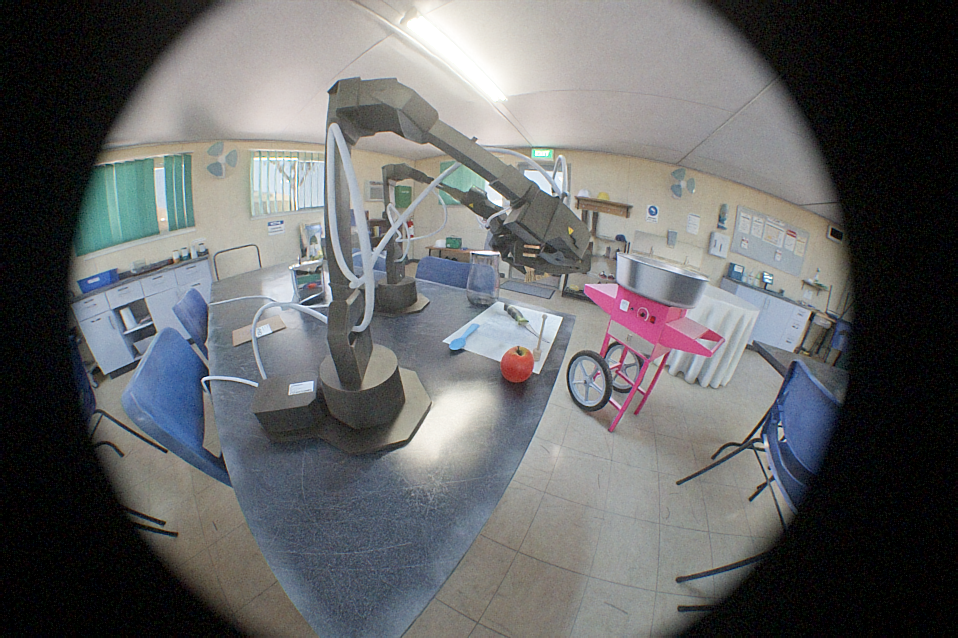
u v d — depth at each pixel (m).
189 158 1.046
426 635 0.229
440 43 0.821
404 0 0.471
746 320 0.909
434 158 3.999
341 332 0.243
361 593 0.091
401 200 4.123
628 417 1.097
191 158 1.071
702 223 1.957
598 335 2.138
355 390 0.263
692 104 0.750
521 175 0.229
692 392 1.173
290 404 0.248
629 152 2.165
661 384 1.332
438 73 1.216
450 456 0.266
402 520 0.175
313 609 0.063
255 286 0.927
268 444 0.222
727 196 1.579
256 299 0.752
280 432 0.241
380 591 0.097
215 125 1.004
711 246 1.917
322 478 0.203
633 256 1.078
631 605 0.217
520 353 0.416
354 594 0.088
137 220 0.749
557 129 2.126
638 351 0.887
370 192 3.491
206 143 1.166
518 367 0.389
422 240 4.795
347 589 0.091
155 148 0.676
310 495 0.176
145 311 1.007
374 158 3.416
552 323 0.665
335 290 0.251
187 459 0.168
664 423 0.982
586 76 0.989
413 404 0.344
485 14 0.587
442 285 0.976
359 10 0.477
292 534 0.125
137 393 0.126
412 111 0.170
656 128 1.324
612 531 0.509
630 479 0.714
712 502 0.426
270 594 0.212
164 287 1.026
